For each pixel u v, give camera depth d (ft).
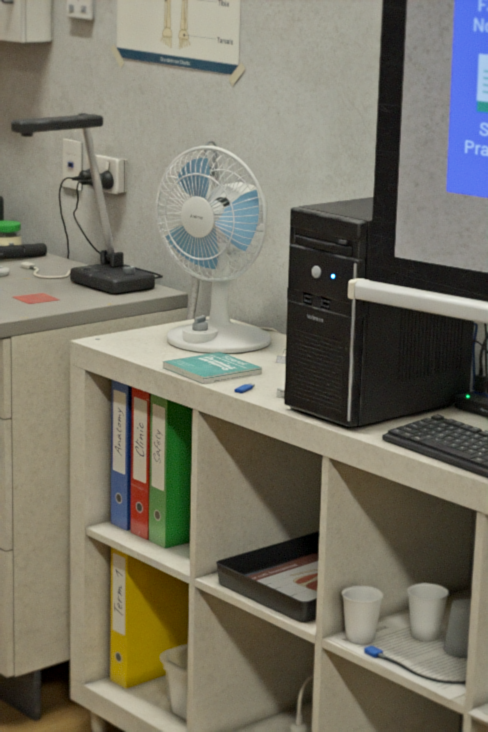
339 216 9.441
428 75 8.358
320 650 10.016
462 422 9.537
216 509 10.823
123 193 12.992
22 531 11.898
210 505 10.782
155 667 12.054
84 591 11.777
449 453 9.106
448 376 10.048
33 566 12.027
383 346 9.627
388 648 9.871
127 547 11.330
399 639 9.996
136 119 12.734
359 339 9.487
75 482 11.652
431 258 8.546
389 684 10.487
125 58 12.714
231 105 11.907
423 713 10.768
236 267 12.130
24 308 11.820
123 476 11.546
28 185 13.934
